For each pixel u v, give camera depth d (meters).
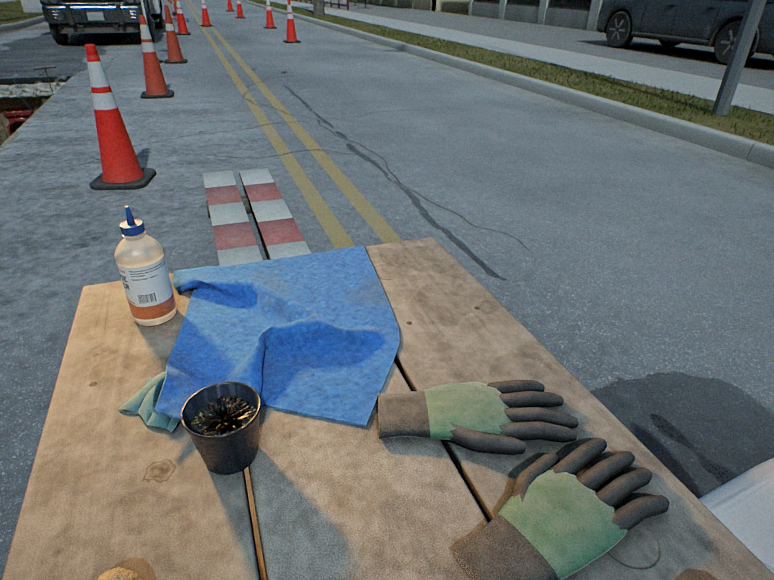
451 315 0.846
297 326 0.740
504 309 0.864
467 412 0.616
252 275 0.941
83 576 0.464
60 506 0.526
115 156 3.480
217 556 0.484
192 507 0.529
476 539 0.486
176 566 0.475
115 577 0.429
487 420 0.607
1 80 7.331
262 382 0.691
